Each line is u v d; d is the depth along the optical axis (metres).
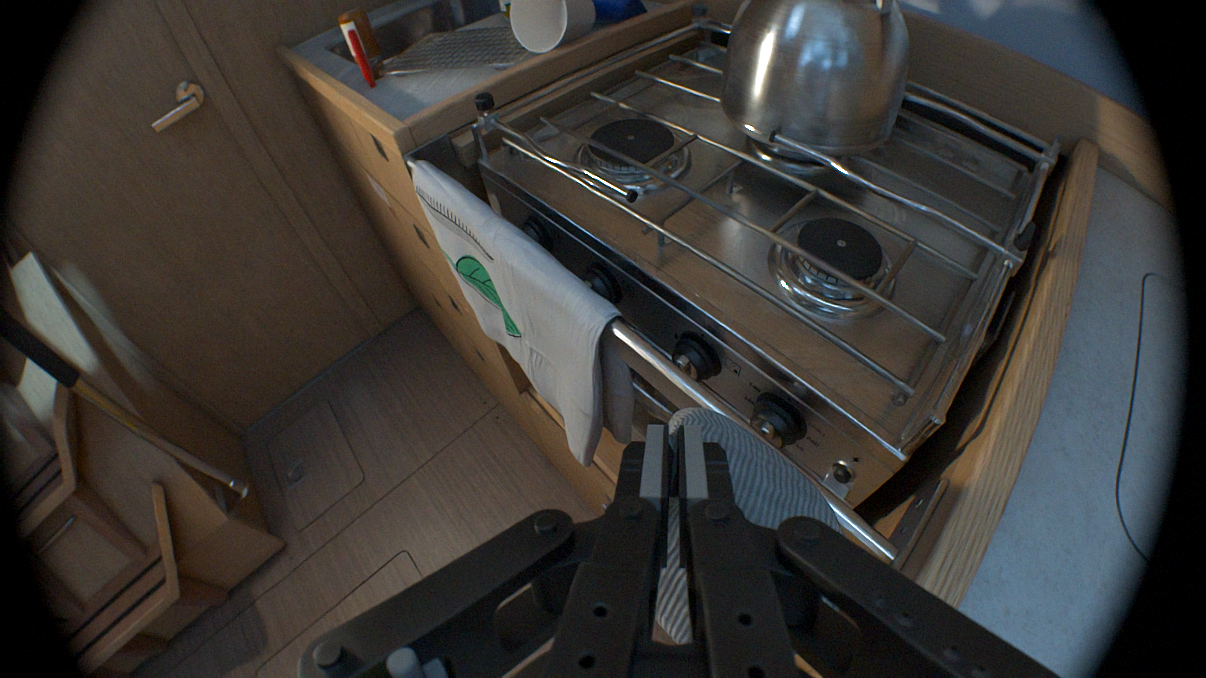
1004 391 0.205
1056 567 0.160
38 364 0.537
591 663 0.059
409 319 1.568
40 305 0.666
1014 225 0.340
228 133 0.901
